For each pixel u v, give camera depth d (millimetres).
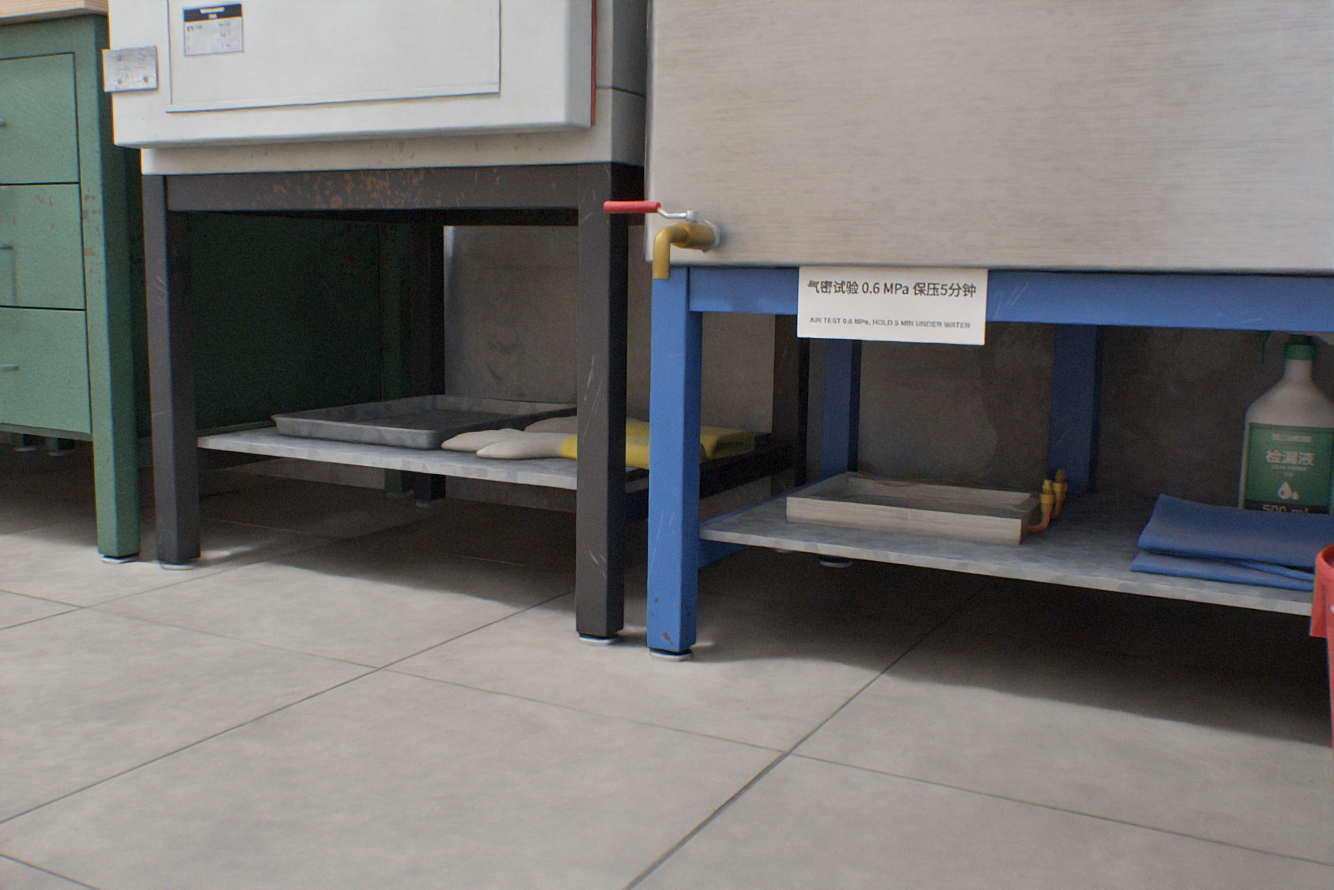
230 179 1741
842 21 1287
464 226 2330
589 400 1504
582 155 1470
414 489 2409
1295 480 1502
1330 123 1095
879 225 1293
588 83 1435
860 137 1292
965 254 1255
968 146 1242
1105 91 1177
